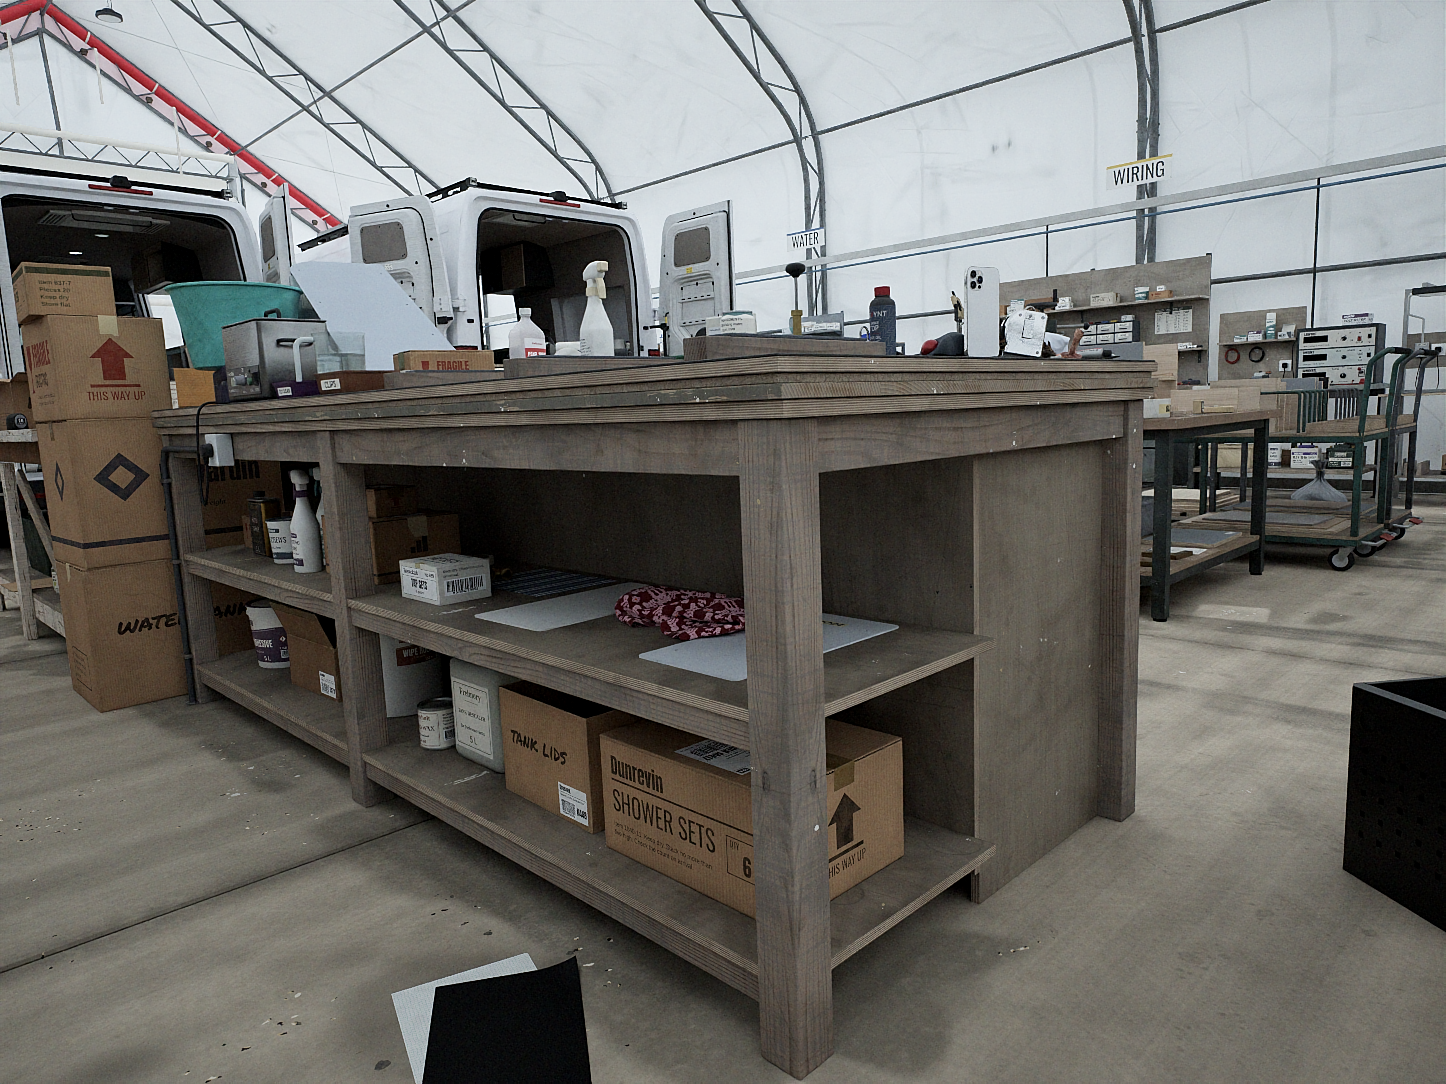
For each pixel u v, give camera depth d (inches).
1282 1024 50.36
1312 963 55.57
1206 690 106.65
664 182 495.53
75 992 57.48
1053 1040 49.81
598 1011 53.70
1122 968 55.80
